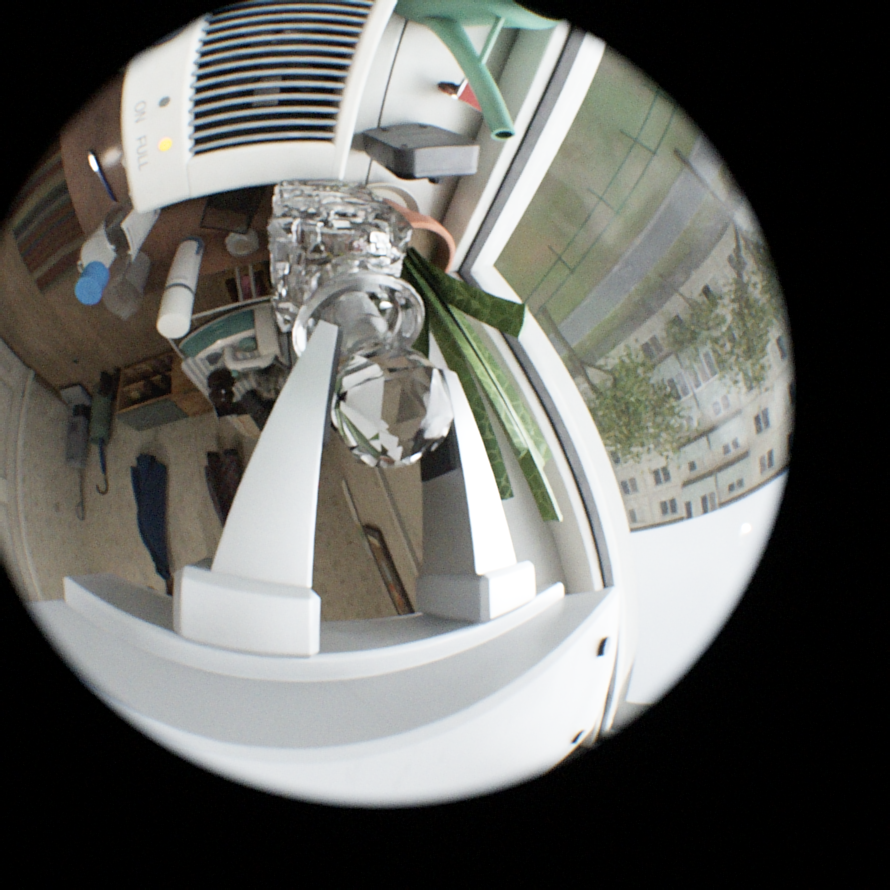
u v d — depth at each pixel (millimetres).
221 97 62
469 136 191
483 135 178
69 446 945
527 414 203
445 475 64
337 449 1176
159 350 1398
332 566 1345
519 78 85
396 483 410
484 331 308
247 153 85
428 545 60
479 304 190
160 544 1026
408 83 120
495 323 178
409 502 370
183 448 1456
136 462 1301
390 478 437
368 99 135
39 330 521
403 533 420
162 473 1267
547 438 251
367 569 1373
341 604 1235
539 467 151
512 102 118
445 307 217
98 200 134
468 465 60
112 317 948
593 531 204
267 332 514
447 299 219
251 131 99
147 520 1024
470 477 58
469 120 168
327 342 60
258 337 508
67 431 1025
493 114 82
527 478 167
